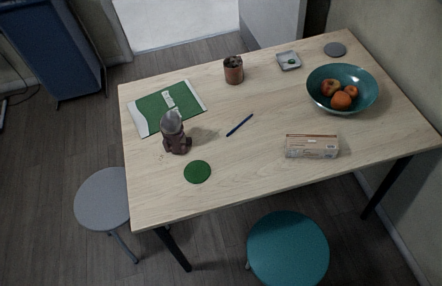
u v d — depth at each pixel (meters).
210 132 1.201
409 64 1.183
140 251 1.719
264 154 1.121
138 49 2.738
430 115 1.148
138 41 2.804
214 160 1.127
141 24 2.951
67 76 2.204
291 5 1.594
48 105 2.446
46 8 1.817
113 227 1.332
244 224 1.749
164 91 1.344
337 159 1.081
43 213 1.910
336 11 1.581
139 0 3.198
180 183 1.087
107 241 1.770
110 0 2.270
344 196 1.786
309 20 1.904
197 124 1.230
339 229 1.682
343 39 1.434
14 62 2.411
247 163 1.107
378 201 1.501
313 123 1.178
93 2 2.208
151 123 1.248
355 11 1.425
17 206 1.956
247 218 1.768
